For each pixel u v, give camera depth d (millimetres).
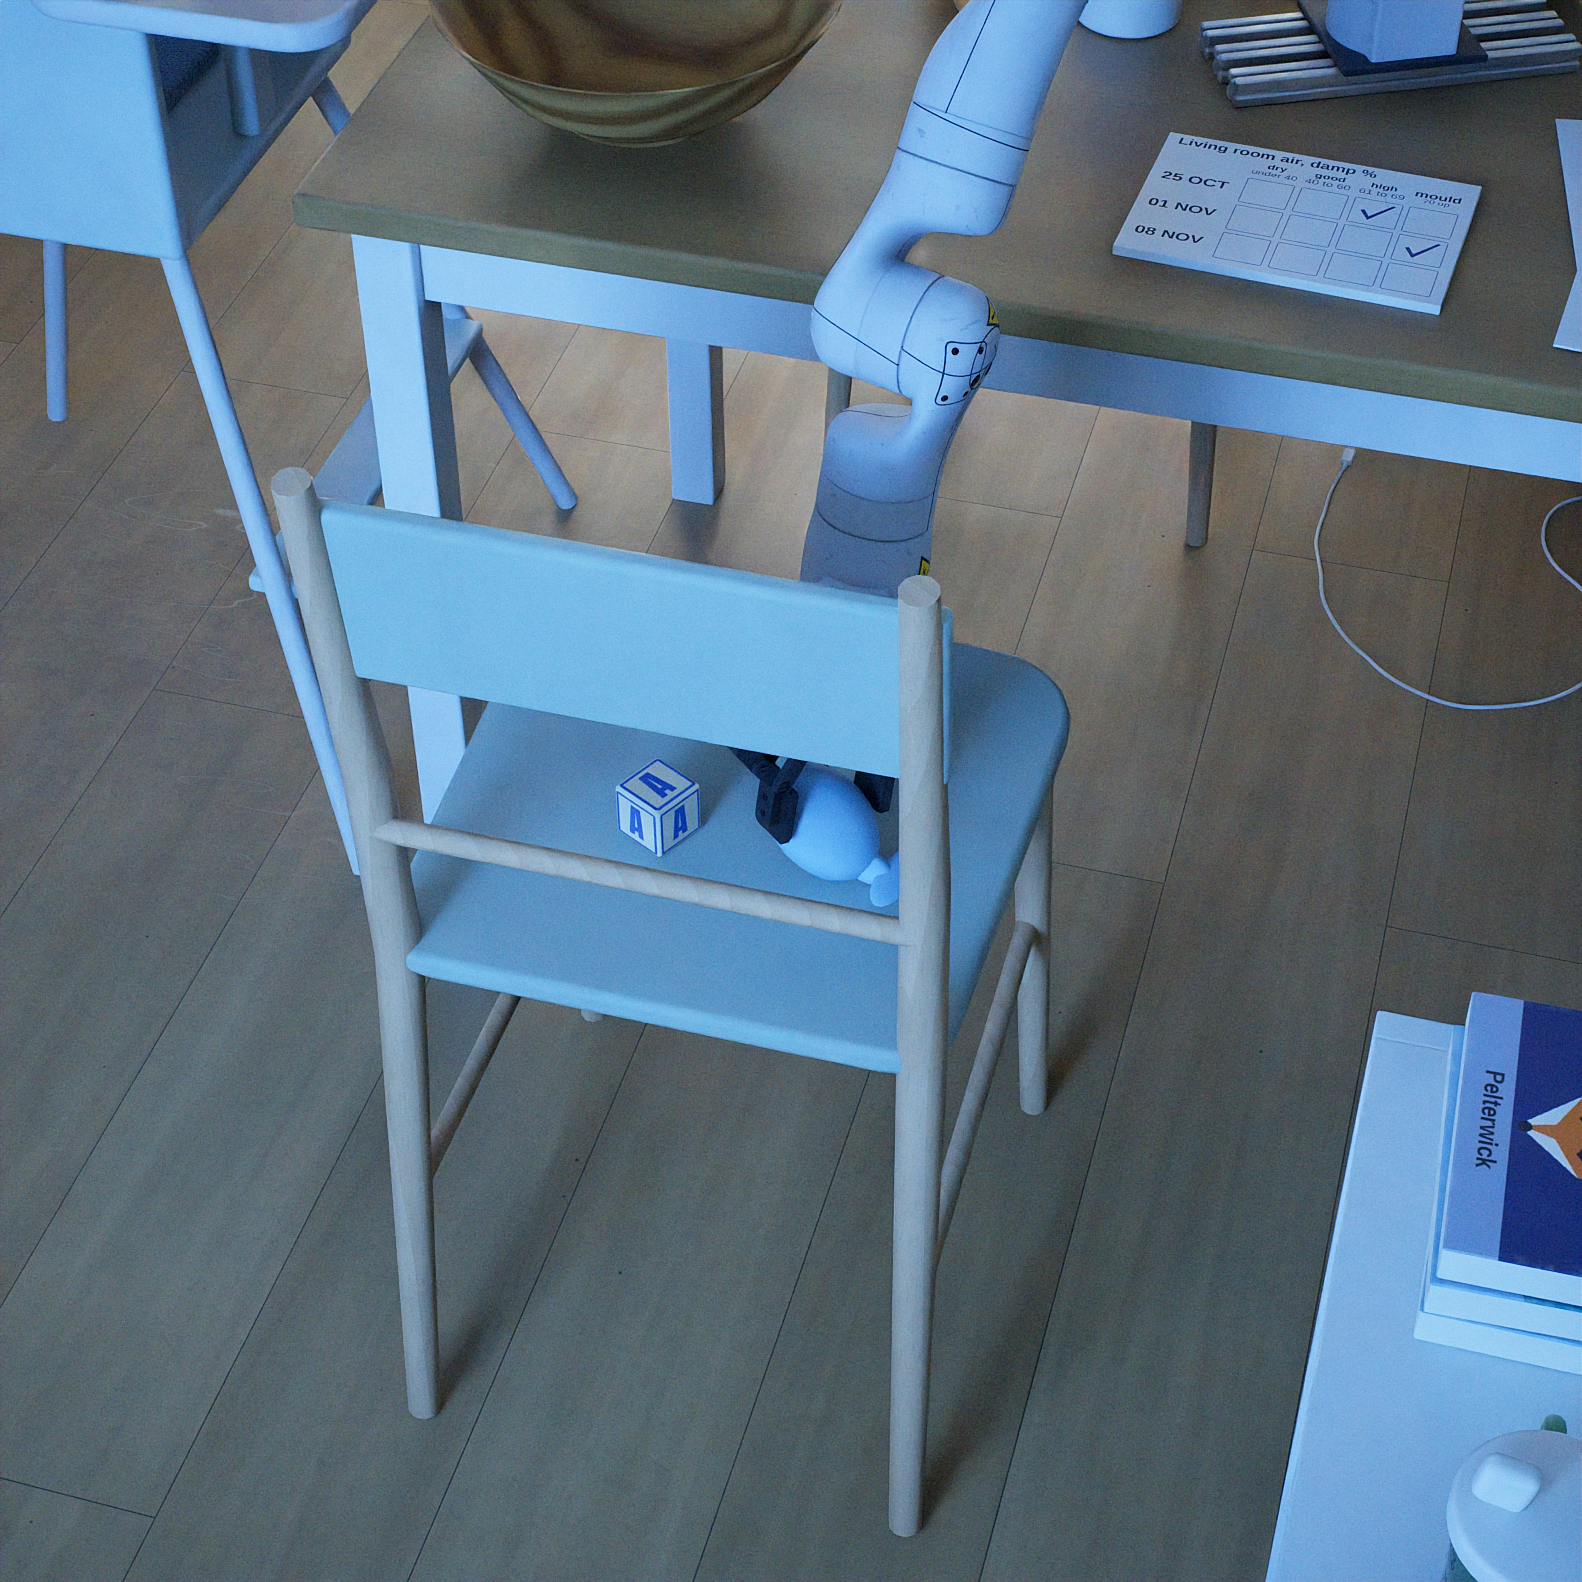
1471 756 2597
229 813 2558
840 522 1668
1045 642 2718
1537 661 2692
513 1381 2114
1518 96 1989
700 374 2771
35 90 2161
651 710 1577
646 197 1905
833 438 1656
